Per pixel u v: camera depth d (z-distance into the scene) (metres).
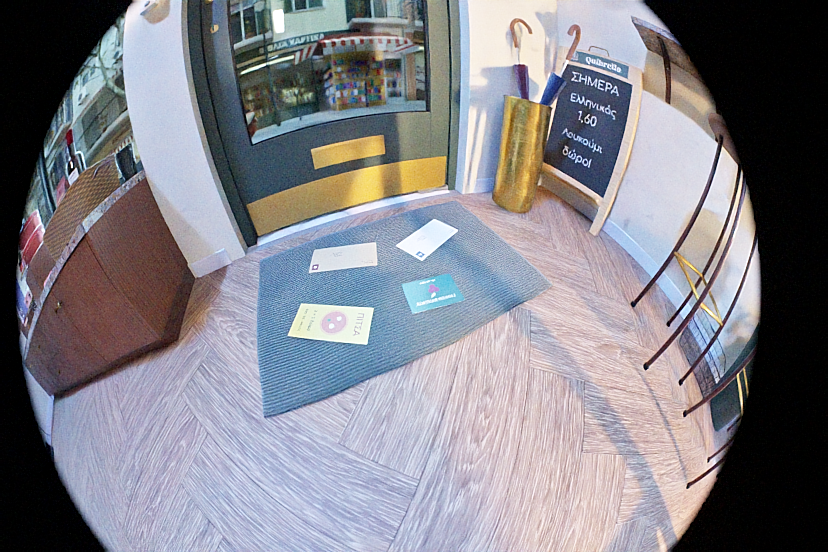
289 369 0.483
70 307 0.182
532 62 0.614
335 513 0.289
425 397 0.437
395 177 0.931
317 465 0.352
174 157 0.452
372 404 0.435
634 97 0.315
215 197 0.619
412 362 0.493
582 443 0.307
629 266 0.648
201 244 0.691
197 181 0.550
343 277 0.678
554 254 0.709
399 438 0.386
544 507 0.245
